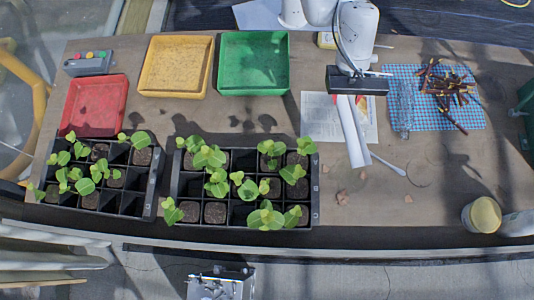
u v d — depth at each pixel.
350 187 0.931
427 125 0.968
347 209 0.913
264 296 1.643
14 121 2.101
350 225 0.898
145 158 0.905
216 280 1.182
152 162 0.894
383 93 0.634
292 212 0.742
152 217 0.914
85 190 0.811
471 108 0.974
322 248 0.885
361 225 0.896
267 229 0.799
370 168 0.944
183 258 1.733
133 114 1.057
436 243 0.860
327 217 0.910
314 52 1.078
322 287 1.635
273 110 1.023
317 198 0.831
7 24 2.436
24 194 1.128
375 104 1.005
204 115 1.035
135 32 2.077
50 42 2.299
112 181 0.892
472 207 0.814
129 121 1.050
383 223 0.892
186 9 2.262
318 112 1.009
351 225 0.898
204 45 1.113
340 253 0.792
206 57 1.098
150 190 0.869
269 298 1.638
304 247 0.890
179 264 1.725
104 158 0.857
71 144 0.931
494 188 0.891
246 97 1.043
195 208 0.852
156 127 1.035
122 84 1.093
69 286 1.718
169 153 1.004
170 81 1.079
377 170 0.940
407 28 2.085
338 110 0.760
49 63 2.231
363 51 0.623
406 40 1.071
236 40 1.103
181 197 0.856
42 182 0.901
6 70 2.230
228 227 0.824
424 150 0.947
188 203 0.857
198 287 1.178
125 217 0.871
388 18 2.120
